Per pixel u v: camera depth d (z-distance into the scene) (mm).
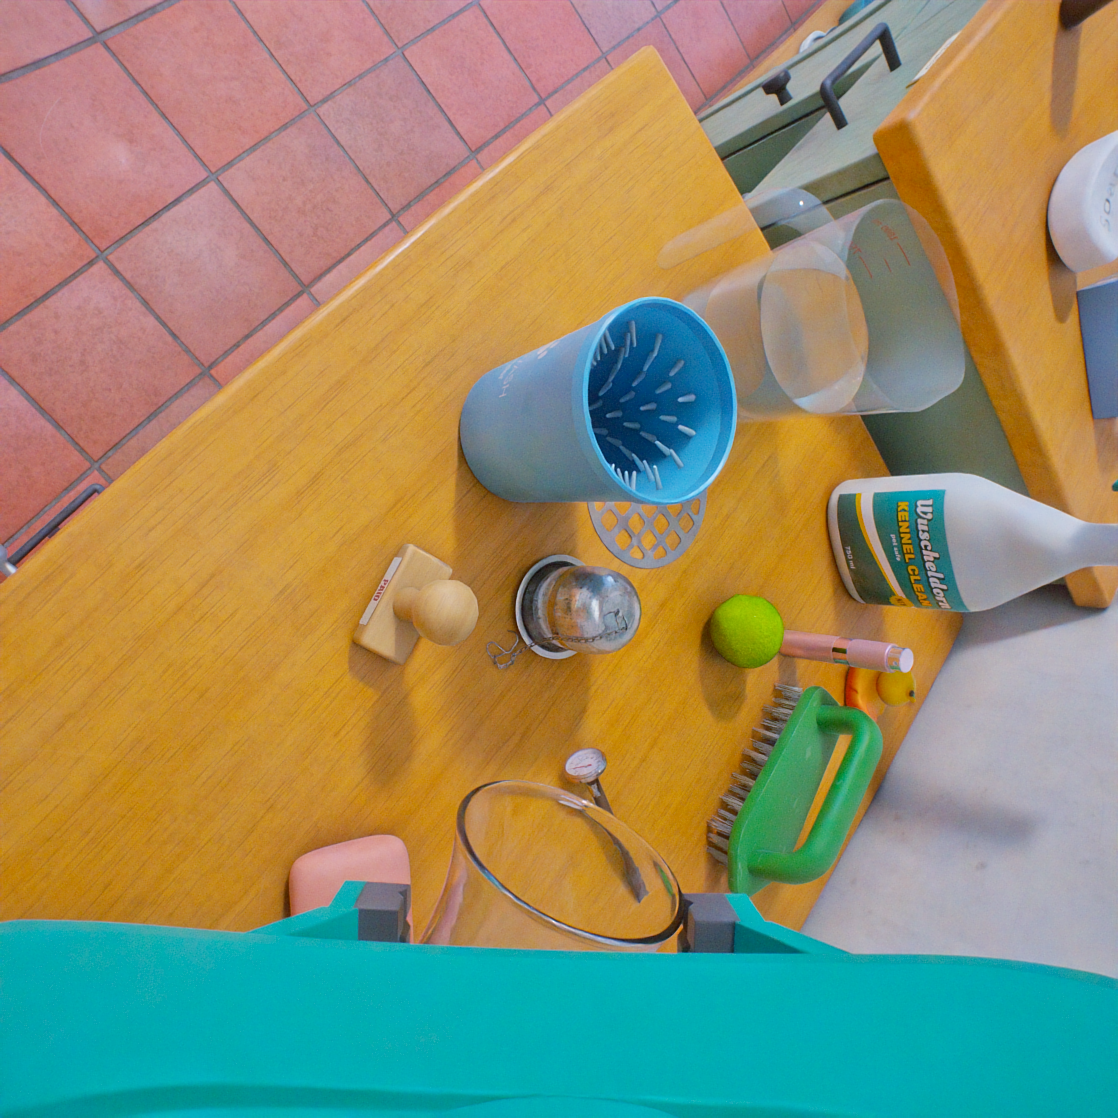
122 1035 91
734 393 367
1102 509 632
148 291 1018
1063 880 524
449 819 433
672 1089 84
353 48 1164
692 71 1557
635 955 117
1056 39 551
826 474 612
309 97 1129
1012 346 540
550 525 468
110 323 994
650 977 109
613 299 491
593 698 488
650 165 506
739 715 562
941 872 578
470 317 435
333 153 1153
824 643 547
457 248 430
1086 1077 95
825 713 549
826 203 562
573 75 1393
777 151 904
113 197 990
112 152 988
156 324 1025
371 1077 84
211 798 363
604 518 491
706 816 545
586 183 478
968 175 505
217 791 365
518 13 1326
